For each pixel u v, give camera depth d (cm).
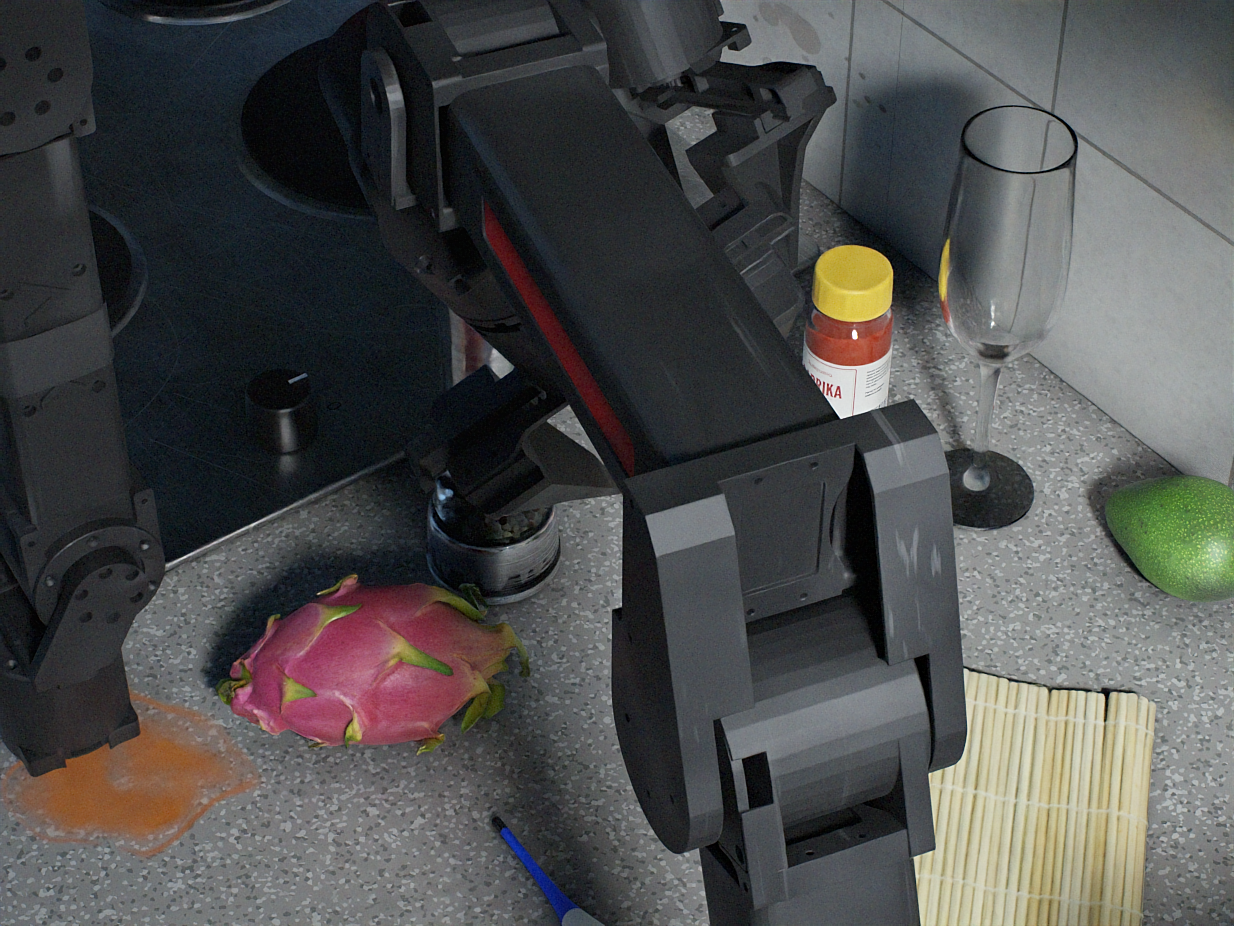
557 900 114.1
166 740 121.7
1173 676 124.7
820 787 74.0
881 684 74.0
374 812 118.7
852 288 129.5
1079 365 138.2
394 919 114.4
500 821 117.8
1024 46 131.2
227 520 131.4
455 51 84.3
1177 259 128.2
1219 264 125.8
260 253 146.8
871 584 78.2
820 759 73.5
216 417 137.0
